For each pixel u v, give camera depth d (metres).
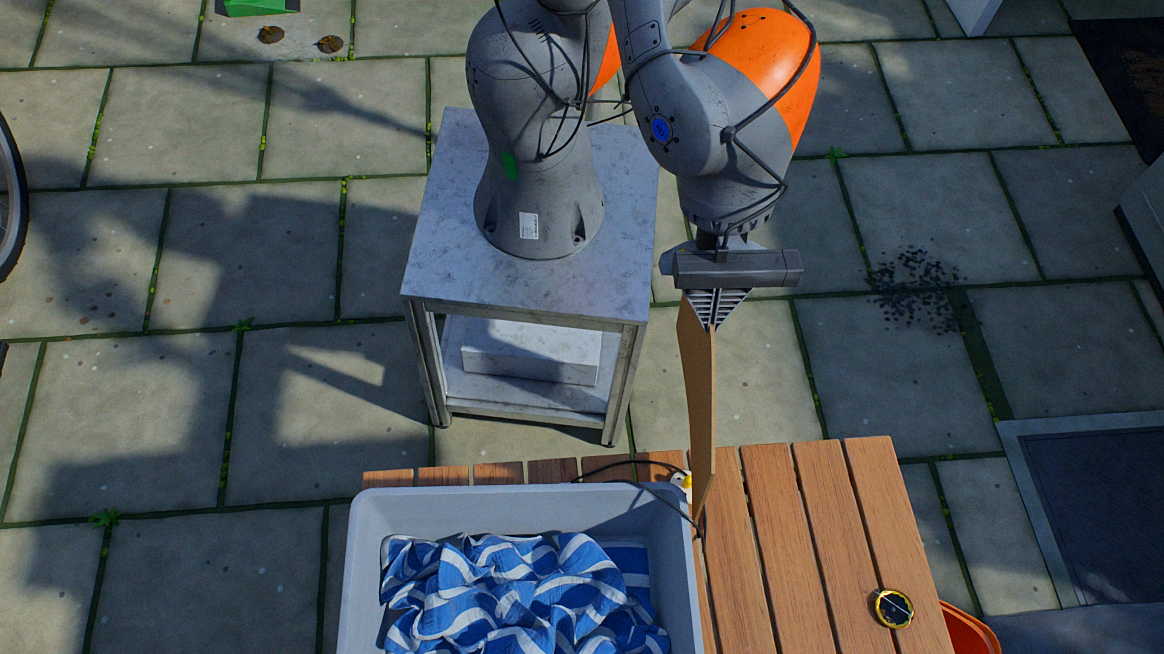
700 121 0.736
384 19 2.616
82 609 1.726
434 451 1.927
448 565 1.018
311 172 2.307
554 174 1.344
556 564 1.056
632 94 0.787
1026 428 2.004
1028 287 2.206
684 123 0.744
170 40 2.536
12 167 2.146
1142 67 2.620
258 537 1.810
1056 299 2.190
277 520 1.829
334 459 1.904
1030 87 2.572
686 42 2.614
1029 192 2.365
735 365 2.059
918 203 2.331
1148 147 2.455
